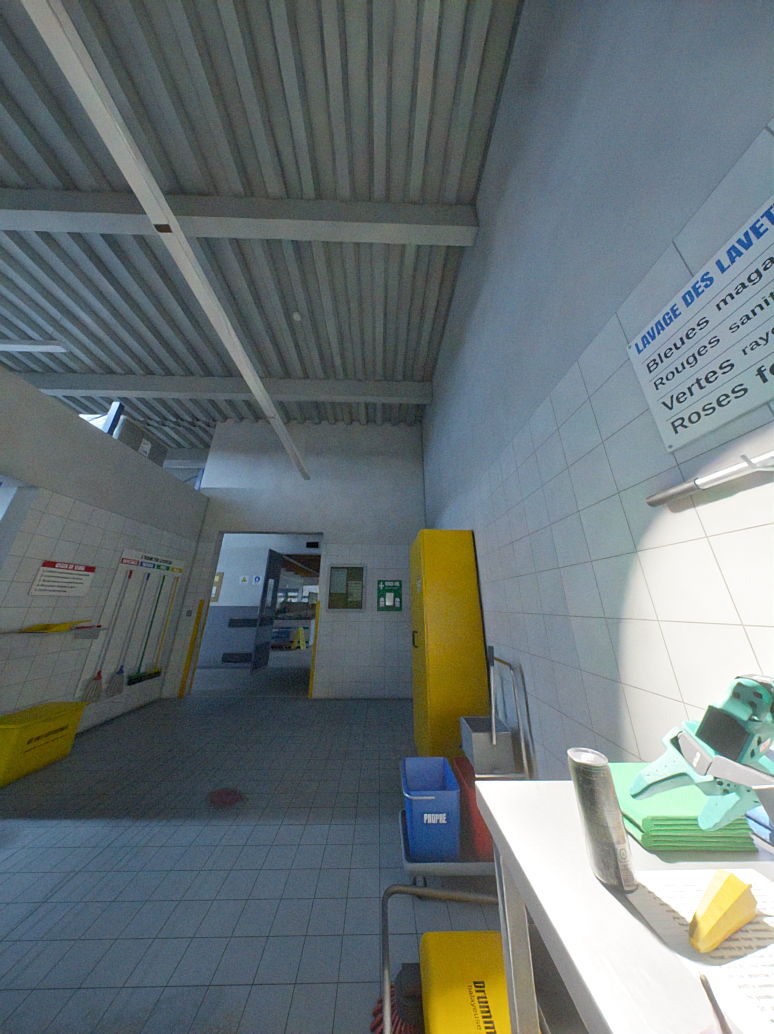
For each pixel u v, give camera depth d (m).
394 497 4.998
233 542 6.638
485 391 2.177
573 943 0.296
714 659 0.668
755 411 0.601
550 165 1.366
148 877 1.338
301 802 1.853
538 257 1.460
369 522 4.823
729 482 0.644
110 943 1.077
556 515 1.273
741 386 0.619
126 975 0.985
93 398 5.013
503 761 1.449
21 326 3.610
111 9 1.729
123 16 1.698
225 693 4.100
